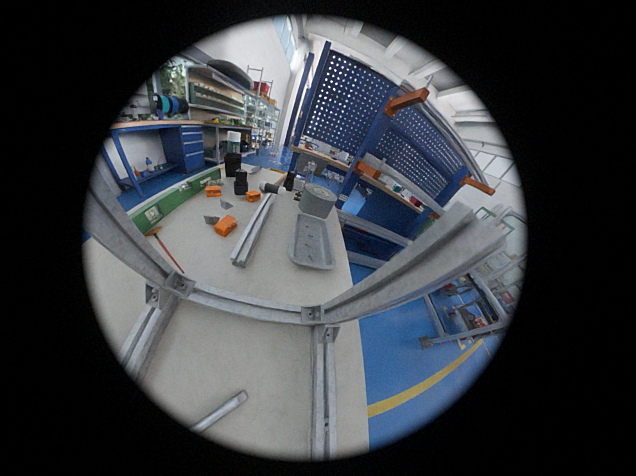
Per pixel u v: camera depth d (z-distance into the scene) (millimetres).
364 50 2840
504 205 2348
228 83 1459
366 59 3208
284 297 215
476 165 419
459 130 4100
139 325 79
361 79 463
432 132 581
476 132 3150
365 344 774
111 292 89
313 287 249
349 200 3059
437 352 795
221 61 973
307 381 127
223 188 396
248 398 93
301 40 2787
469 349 856
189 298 132
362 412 101
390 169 614
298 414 92
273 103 3536
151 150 1075
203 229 251
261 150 4468
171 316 121
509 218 2158
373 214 1516
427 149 679
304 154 505
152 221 204
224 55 1154
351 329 204
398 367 663
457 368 656
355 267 1372
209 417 59
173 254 184
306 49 3281
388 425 347
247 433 62
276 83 3506
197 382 84
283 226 354
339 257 339
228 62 1037
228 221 264
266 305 169
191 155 1508
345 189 888
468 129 3548
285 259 276
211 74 1116
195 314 140
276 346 153
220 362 112
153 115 818
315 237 362
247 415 78
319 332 157
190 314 137
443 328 780
